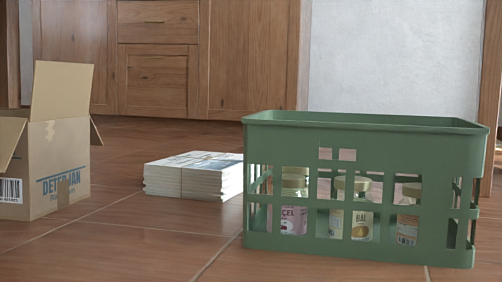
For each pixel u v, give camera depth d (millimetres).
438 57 2881
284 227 956
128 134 2657
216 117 2782
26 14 3475
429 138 835
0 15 1690
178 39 2785
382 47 2947
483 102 1369
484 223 1136
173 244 936
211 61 2761
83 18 2914
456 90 2877
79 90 1196
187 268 820
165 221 1083
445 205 844
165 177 1303
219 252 900
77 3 2913
